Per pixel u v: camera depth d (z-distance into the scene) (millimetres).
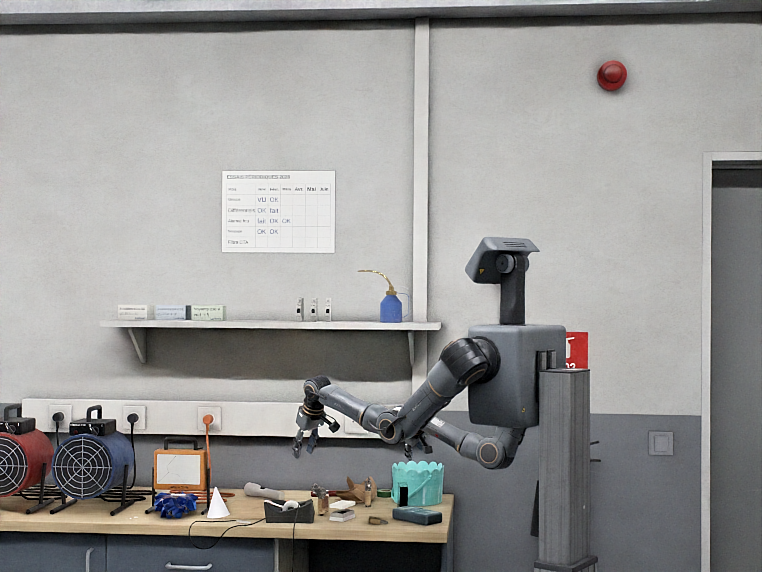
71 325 4124
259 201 4052
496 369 2907
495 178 3970
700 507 3892
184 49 4086
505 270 3011
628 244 3923
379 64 4014
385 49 4012
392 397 4003
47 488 4003
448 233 3986
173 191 4088
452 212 3985
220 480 4063
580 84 3942
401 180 4004
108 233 4112
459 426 3977
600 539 3925
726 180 4045
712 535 4044
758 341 4031
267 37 4056
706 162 3897
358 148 4020
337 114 4028
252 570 3422
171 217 4088
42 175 4138
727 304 4042
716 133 3894
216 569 3433
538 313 3953
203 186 4077
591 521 3929
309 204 4033
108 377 4109
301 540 3857
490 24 3975
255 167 4058
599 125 3935
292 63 4046
